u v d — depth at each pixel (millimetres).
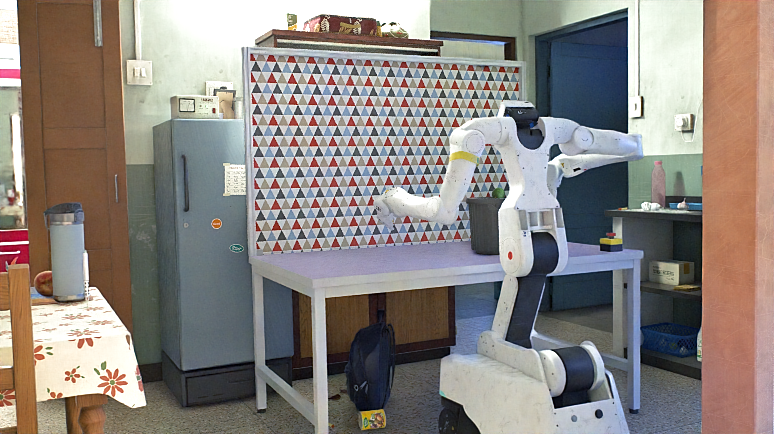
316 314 2569
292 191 3407
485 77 3824
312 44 3924
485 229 3137
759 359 999
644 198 4508
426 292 4131
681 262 4058
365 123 3547
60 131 3566
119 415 3355
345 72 3492
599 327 4995
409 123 3648
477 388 2588
